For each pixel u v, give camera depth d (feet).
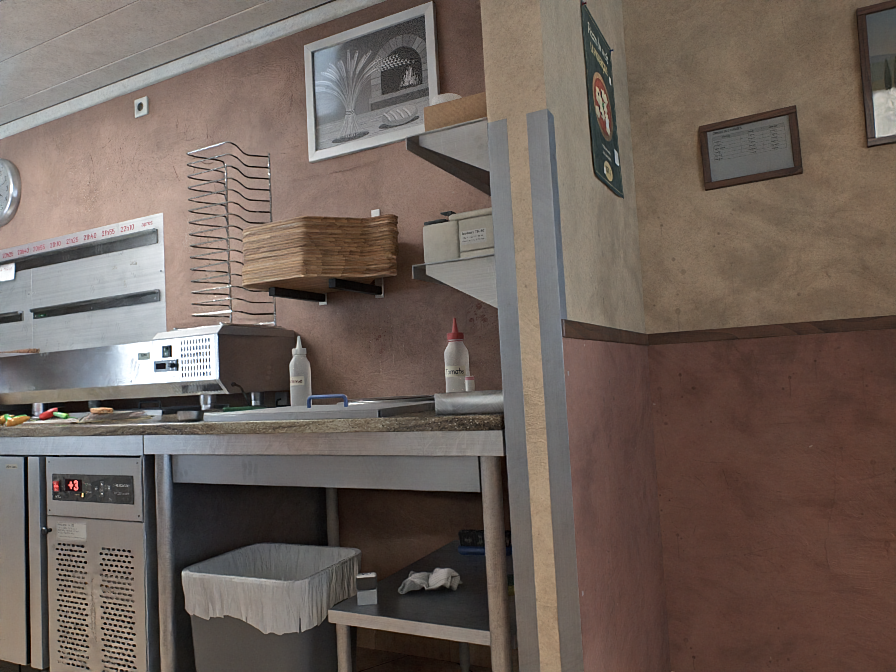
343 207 8.139
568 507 3.905
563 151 4.314
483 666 7.103
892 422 5.521
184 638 6.075
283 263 6.918
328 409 5.107
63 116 10.708
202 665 5.537
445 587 5.455
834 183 5.767
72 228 10.522
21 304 11.068
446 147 4.705
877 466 5.559
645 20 6.544
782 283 5.928
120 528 5.919
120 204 10.017
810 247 5.836
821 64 5.839
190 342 8.180
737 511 6.035
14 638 6.578
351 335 8.029
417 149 4.958
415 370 7.611
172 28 8.582
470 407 4.514
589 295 4.629
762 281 6.002
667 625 6.270
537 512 3.994
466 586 5.451
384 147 7.892
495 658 4.287
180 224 9.420
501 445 4.302
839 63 5.777
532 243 4.059
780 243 5.945
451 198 7.465
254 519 6.974
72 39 8.718
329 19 8.286
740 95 6.131
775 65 6.005
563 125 4.361
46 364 8.598
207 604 5.500
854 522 5.622
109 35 8.669
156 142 9.696
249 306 8.786
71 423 6.636
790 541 5.835
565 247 4.185
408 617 4.814
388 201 7.845
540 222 4.035
